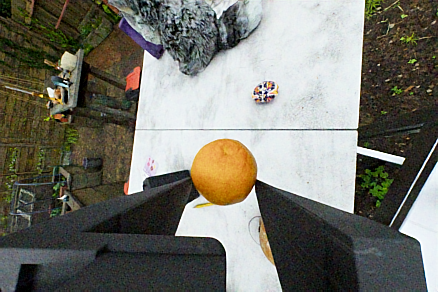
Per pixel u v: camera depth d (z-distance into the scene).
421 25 0.596
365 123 0.665
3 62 2.981
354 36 0.181
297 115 0.210
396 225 0.194
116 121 1.923
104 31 2.832
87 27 2.894
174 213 0.071
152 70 0.458
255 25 0.249
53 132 3.762
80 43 3.556
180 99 0.365
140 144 0.460
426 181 0.180
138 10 0.202
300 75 0.212
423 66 0.583
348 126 0.177
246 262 0.233
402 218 0.190
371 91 0.663
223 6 0.310
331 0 0.198
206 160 0.082
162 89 0.416
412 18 0.612
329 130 0.189
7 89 3.066
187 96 0.351
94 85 2.514
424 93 0.577
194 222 0.304
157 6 0.216
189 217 0.313
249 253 0.232
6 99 3.063
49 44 3.551
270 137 0.229
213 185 0.076
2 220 3.129
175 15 0.222
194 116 0.331
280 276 0.057
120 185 1.790
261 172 0.232
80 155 3.344
